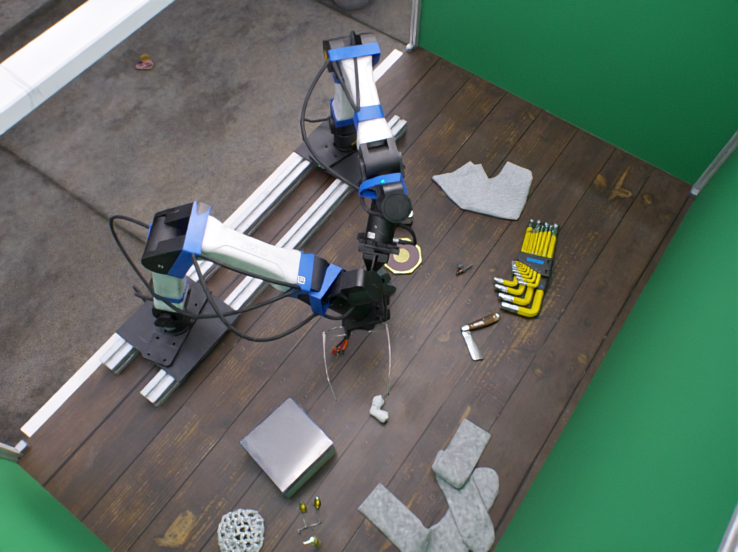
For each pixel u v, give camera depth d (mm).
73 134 2647
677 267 1159
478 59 1717
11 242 2396
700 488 440
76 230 2424
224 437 1284
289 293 1037
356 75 1125
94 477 1244
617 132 1613
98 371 1347
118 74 2812
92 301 2282
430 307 1427
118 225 2441
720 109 1387
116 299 2287
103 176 2546
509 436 1291
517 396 1331
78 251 2380
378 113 1134
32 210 2465
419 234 1518
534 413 1314
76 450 1269
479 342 1388
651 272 1475
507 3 1519
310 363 1361
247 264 1016
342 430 1293
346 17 3001
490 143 1653
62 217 2452
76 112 2705
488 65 1711
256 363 1360
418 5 1676
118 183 2531
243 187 2528
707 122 1431
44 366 2164
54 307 2270
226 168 2572
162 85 2783
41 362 2171
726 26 1242
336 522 1209
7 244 2392
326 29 2961
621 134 1610
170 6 3025
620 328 1407
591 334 1400
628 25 1369
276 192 1524
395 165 1138
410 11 3025
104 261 2361
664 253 1482
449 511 1214
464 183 1582
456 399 1326
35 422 1297
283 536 1197
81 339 2212
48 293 2296
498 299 1438
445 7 1648
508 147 1647
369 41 1138
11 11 2997
